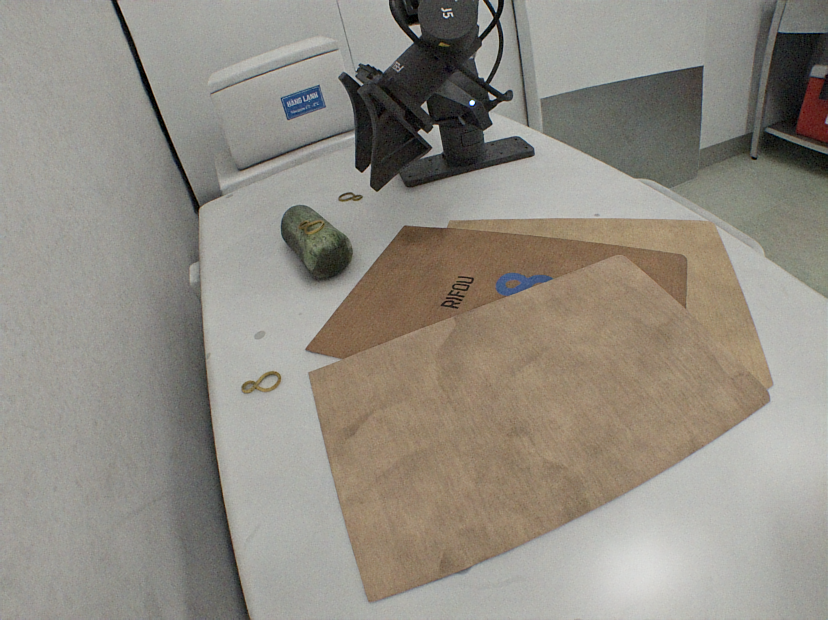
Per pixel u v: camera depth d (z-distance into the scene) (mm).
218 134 1331
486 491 315
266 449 378
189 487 553
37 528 246
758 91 2107
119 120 819
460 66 457
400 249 558
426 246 551
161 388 610
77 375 389
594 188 587
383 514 316
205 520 551
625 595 239
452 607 259
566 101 1616
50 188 442
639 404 337
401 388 399
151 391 569
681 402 329
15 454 256
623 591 242
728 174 2161
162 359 661
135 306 626
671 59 1670
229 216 740
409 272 520
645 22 1528
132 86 1012
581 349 389
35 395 305
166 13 1058
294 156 1024
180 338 796
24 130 409
